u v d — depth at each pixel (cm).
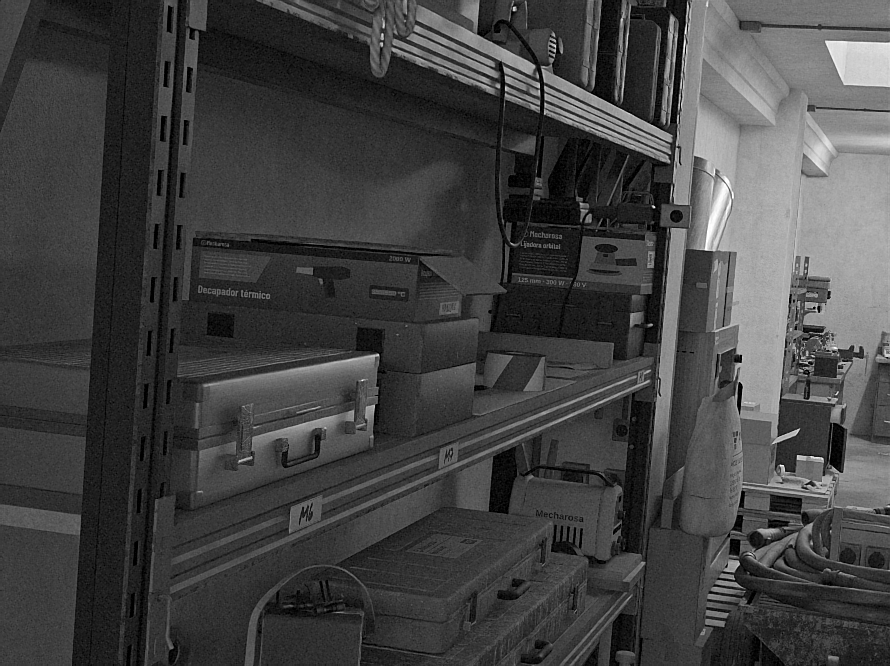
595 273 420.5
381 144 358.7
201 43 237.2
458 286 233.3
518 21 296.3
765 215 1020.1
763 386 1025.8
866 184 1597.2
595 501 420.2
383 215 364.6
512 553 332.3
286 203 308.6
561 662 352.3
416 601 286.2
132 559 146.5
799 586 514.9
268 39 249.9
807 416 971.0
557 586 351.9
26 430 168.0
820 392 1180.6
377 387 215.2
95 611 146.8
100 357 147.5
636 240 416.7
